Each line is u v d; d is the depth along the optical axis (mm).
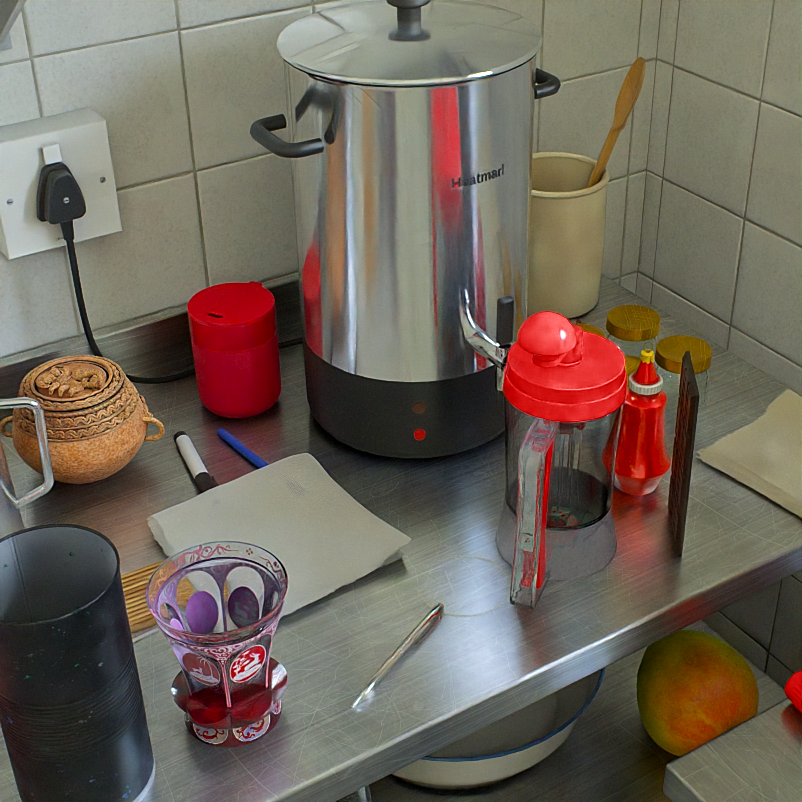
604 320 1531
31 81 1246
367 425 1279
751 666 1552
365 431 1285
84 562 920
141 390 1422
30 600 931
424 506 1239
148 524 1225
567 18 1554
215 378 1333
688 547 1181
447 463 1297
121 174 1340
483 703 1034
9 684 858
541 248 1479
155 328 1415
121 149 1327
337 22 1173
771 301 1613
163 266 1416
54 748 885
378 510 1236
